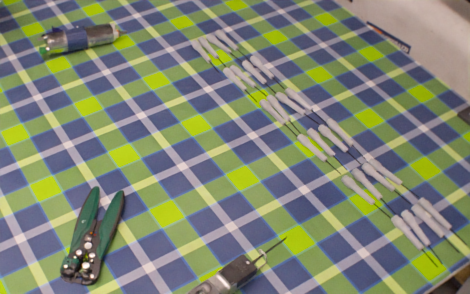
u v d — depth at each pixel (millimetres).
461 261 1023
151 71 1356
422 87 1341
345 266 1015
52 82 1325
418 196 1117
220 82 1334
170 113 1262
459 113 1269
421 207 1082
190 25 1481
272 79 1345
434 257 1028
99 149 1189
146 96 1298
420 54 1785
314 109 1280
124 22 1485
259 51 1414
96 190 1084
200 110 1270
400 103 1301
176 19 1498
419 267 1014
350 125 1249
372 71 1375
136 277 994
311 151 1196
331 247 1041
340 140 1219
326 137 1224
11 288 974
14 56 1388
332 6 1558
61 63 1371
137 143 1202
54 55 1392
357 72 1370
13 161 1164
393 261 1022
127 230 1058
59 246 1032
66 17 1499
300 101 1280
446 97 1320
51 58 1384
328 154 1188
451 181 1149
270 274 1002
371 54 1419
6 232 1049
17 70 1353
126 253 1026
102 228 1031
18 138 1206
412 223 1061
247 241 1047
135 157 1176
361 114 1273
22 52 1399
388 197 1119
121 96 1296
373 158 1187
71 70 1354
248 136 1221
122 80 1333
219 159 1176
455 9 1684
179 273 1001
